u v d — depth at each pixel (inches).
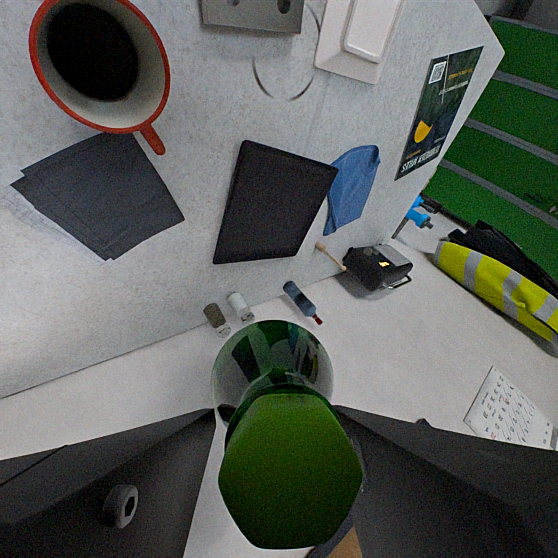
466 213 64.35
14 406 14.34
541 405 25.87
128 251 12.91
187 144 10.92
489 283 36.14
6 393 14.06
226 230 15.66
